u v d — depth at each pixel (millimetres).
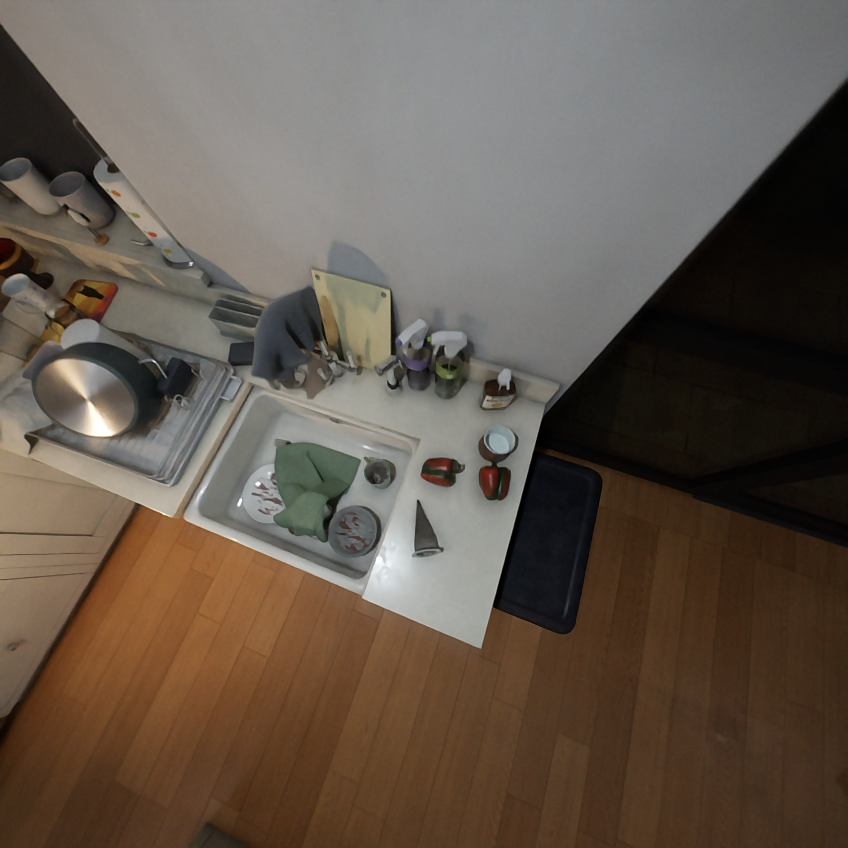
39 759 1520
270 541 949
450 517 869
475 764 1433
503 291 653
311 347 756
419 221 577
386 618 1627
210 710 1545
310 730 1501
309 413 1085
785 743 1401
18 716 1578
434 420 956
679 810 1353
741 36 294
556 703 1485
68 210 939
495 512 867
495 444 915
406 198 546
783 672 1478
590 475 1119
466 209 527
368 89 427
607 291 572
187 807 1438
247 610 1670
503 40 347
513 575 1041
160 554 1779
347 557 979
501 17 333
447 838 1363
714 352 877
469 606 802
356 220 622
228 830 1407
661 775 1389
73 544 1540
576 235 504
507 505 871
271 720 1521
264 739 1499
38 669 1621
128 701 1573
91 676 1614
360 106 448
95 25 473
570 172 432
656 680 1492
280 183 606
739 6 281
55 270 1215
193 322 1109
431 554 829
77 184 1020
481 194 498
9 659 1436
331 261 749
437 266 654
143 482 943
